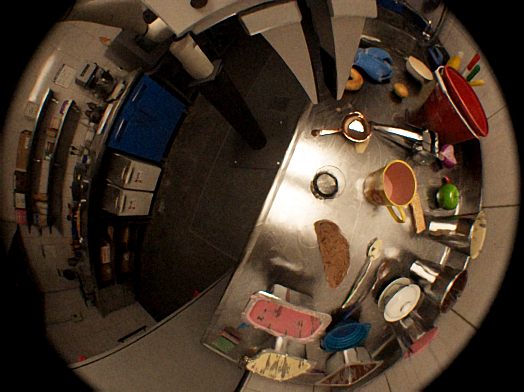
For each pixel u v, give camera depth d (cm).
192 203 148.3
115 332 73.9
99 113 76.9
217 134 148.9
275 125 131.3
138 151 120.6
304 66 6.2
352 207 30.8
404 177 21.8
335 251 29.5
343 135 32.9
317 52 128.6
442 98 13.9
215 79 49.2
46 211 49.7
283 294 28.1
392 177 26.1
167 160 165.7
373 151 30.3
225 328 35.3
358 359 16.2
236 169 138.2
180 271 145.7
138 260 170.9
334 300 28.7
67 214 82.7
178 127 168.0
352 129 32.1
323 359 24.7
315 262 31.7
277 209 35.6
